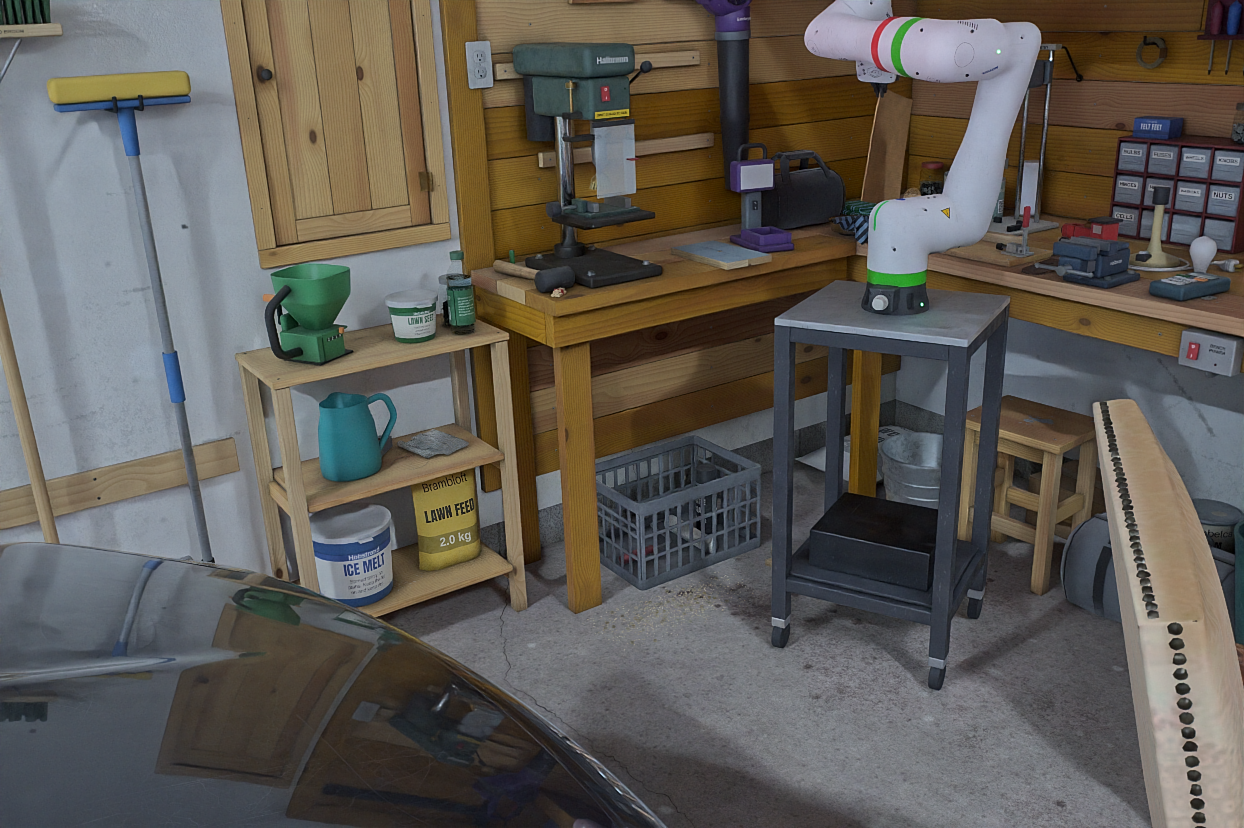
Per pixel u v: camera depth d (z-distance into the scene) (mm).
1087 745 2446
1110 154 3239
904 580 2686
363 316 2900
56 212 2431
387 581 2873
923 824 2233
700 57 3262
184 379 2683
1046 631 2885
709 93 3315
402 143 2842
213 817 937
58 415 2543
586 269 2842
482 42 2848
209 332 2687
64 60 2363
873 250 2541
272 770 1018
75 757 994
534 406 3257
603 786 1146
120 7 2396
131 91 2358
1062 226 3004
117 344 2575
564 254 2979
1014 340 3689
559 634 2958
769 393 3789
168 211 2561
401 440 3017
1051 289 2682
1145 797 2283
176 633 1293
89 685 1122
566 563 3026
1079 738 2470
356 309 2884
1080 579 2916
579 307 2699
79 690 1110
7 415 2483
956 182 2528
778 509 2717
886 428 3992
